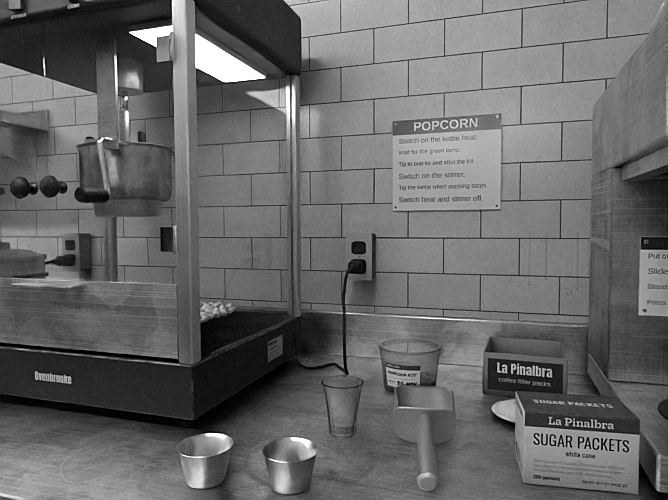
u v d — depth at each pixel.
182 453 0.600
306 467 0.564
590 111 1.003
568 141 1.019
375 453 0.666
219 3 0.776
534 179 1.042
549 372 0.854
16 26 0.814
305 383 0.963
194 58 0.725
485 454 0.661
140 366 0.757
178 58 0.712
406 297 1.139
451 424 0.677
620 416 0.565
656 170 0.615
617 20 0.981
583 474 0.571
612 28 0.985
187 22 0.708
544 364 0.857
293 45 1.050
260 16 0.907
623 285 0.777
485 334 1.060
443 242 1.107
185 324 0.728
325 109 1.179
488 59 1.060
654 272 0.761
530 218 1.048
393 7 1.118
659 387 0.757
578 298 1.026
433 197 1.105
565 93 1.016
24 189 0.778
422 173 1.110
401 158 1.124
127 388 0.767
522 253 1.056
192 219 0.724
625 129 0.688
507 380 0.880
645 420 0.630
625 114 0.689
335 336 1.168
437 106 1.098
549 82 1.025
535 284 1.051
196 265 0.735
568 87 1.014
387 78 1.130
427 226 1.116
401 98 1.122
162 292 0.741
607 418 0.563
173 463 0.641
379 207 1.149
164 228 0.732
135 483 0.592
